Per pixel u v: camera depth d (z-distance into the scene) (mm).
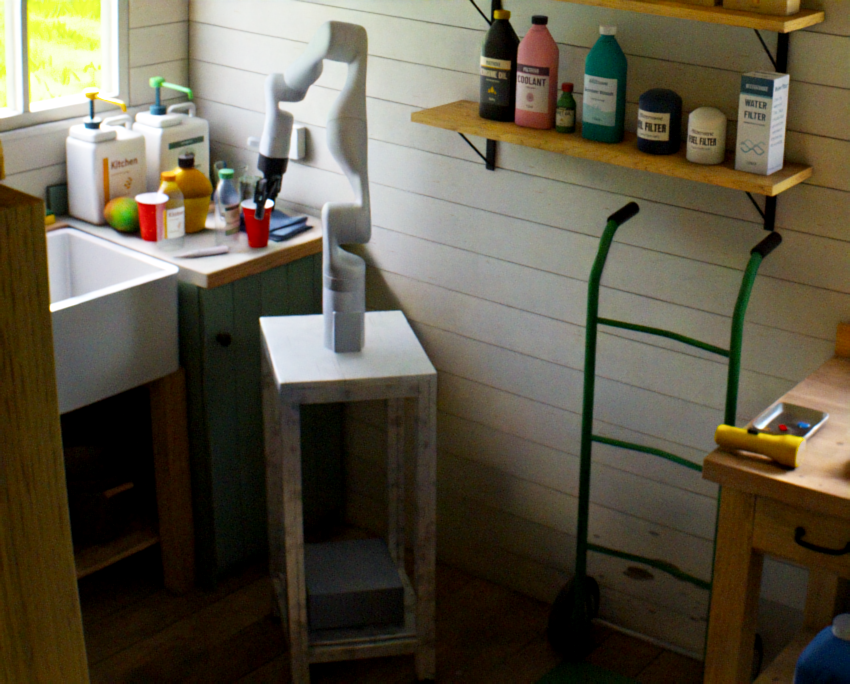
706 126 2952
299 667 2981
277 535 3270
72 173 3553
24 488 517
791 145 3019
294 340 3092
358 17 3612
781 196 3042
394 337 3155
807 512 2412
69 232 3465
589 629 3251
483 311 3499
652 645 3324
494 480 3542
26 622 519
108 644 3107
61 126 3578
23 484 516
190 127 3782
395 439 3335
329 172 3721
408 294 3622
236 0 3839
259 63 3816
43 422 524
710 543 3223
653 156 3015
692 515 3241
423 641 3066
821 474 2425
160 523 3367
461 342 3547
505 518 3538
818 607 2990
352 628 3071
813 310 3028
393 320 3258
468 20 3430
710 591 2994
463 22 3438
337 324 3032
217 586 3419
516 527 3522
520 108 3214
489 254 3470
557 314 3382
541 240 3383
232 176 3450
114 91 3763
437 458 3635
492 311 3484
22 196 519
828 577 2970
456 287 3536
